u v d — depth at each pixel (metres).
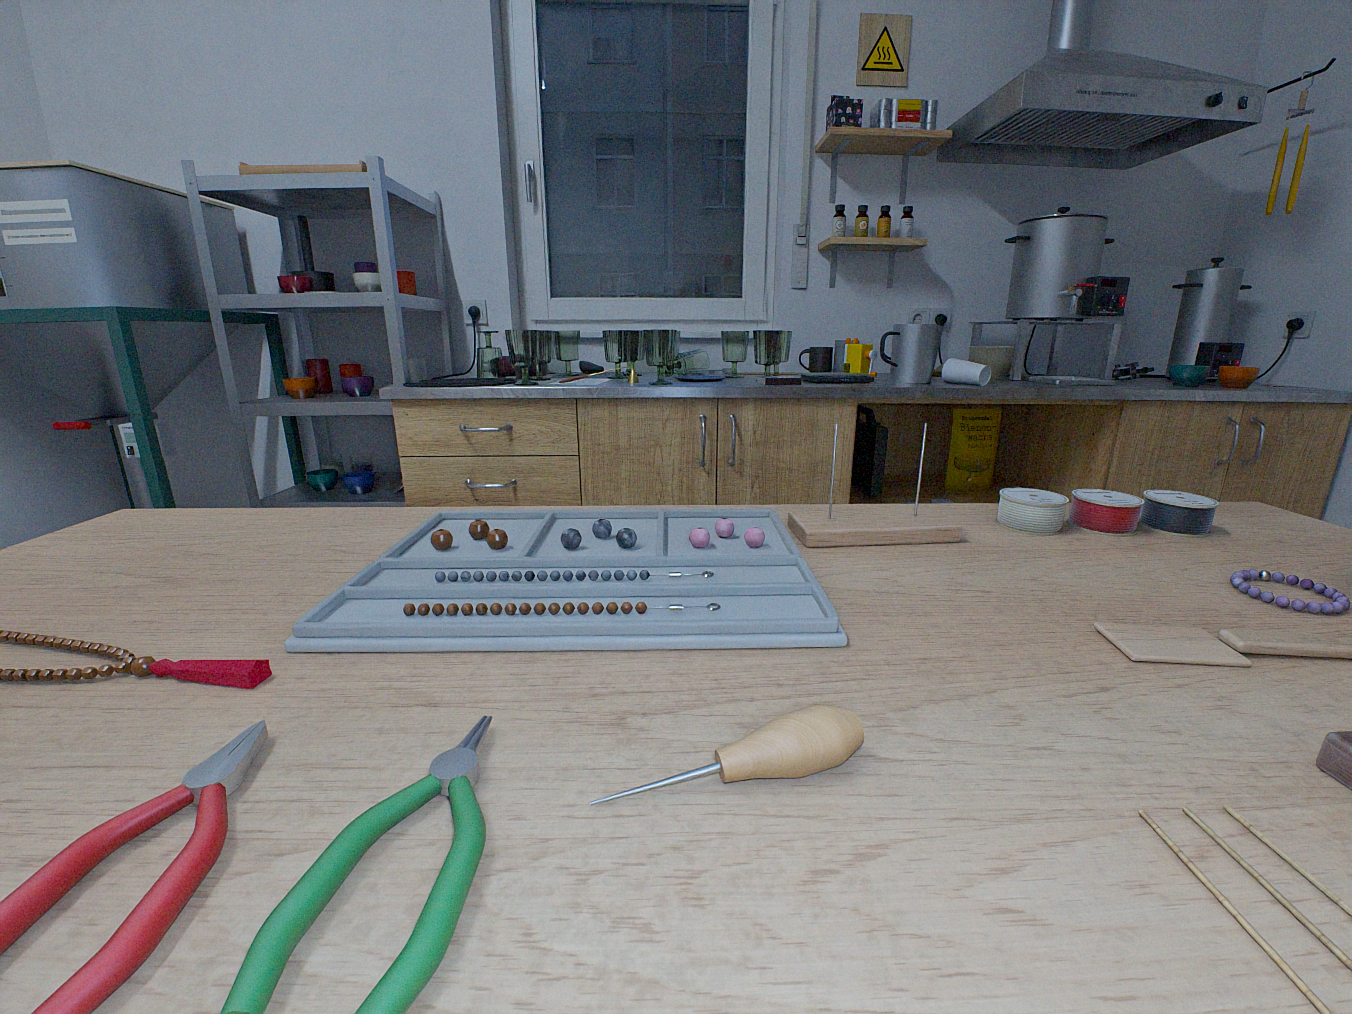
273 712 0.266
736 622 0.323
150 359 1.710
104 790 0.216
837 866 0.190
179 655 0.313
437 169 1.959
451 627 0.318
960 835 0.201
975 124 1.731
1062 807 0.213
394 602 0.362
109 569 0.429
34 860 0.185
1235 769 0.229
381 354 2.131
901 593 0.396
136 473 1.832
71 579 0.410
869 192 2.022
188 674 0.286
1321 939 0.158
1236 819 0.205
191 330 1.789
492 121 1.922
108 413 1.754
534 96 1.998
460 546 0.460
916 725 0.260
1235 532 0.520
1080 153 1.999
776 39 1.988
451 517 0.525
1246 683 0.288
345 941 0.164
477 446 1.597
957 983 0.153
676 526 0.510
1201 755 0.238
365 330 2.104
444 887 0.169
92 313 1.414
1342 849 0.190
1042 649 0.323
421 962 0.149
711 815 0.211
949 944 0.164
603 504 1.656
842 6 1.854
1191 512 0.502
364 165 1.655
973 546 0.485
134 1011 0.143
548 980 0.155
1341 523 1.712
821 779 0.228
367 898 0.177
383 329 2.105
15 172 1.348
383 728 0.257
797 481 1.654
